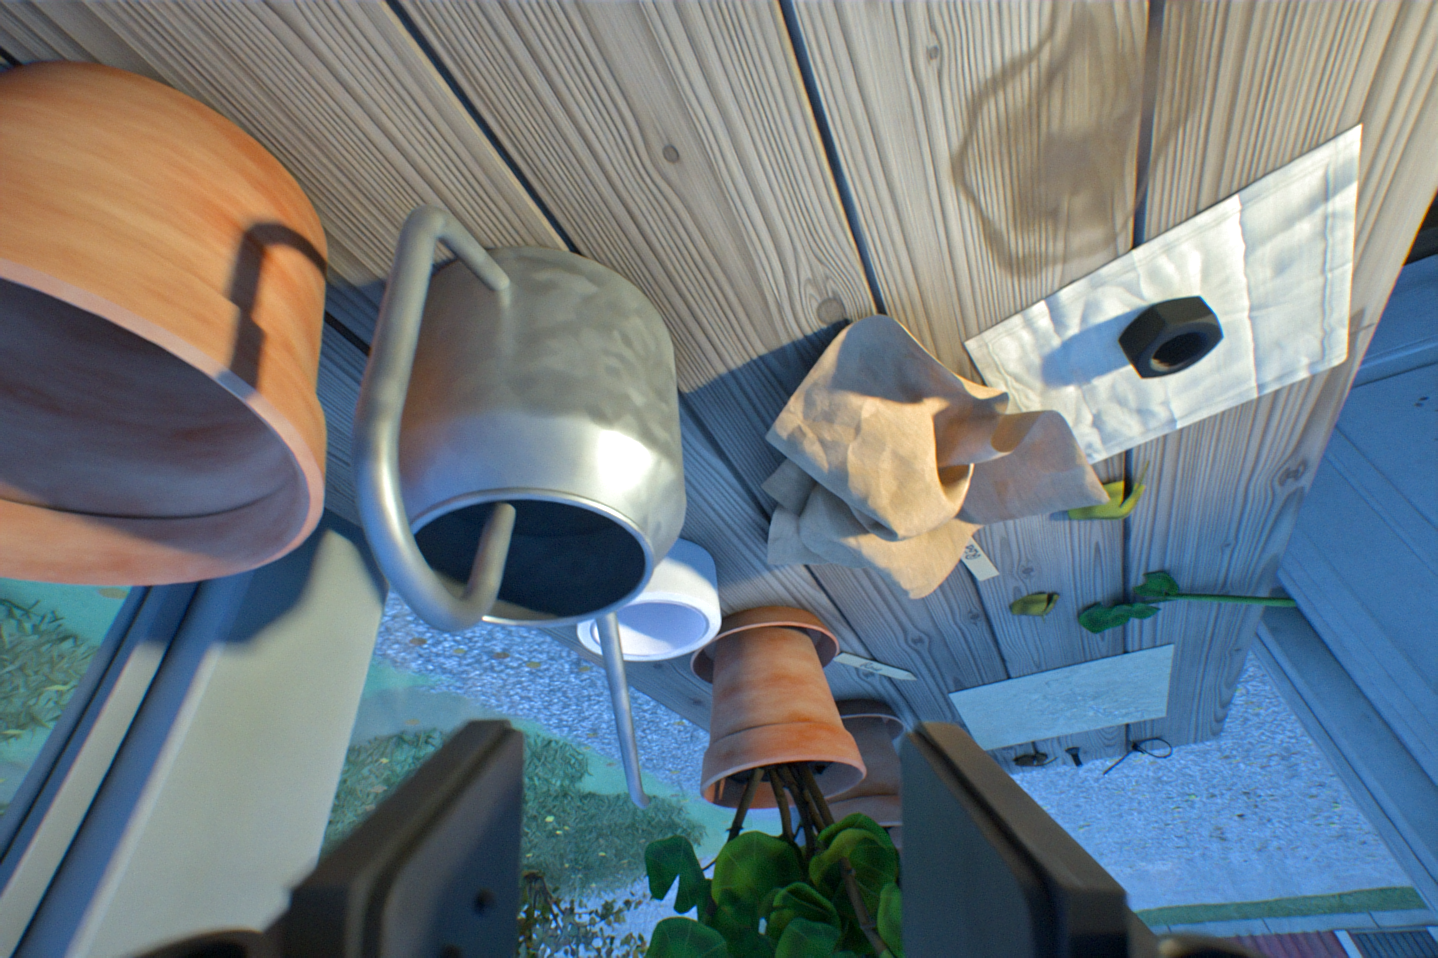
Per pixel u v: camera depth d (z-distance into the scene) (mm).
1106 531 518
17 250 158
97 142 201
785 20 239
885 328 336
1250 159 297
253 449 257
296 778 372
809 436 335
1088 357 373
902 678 706
